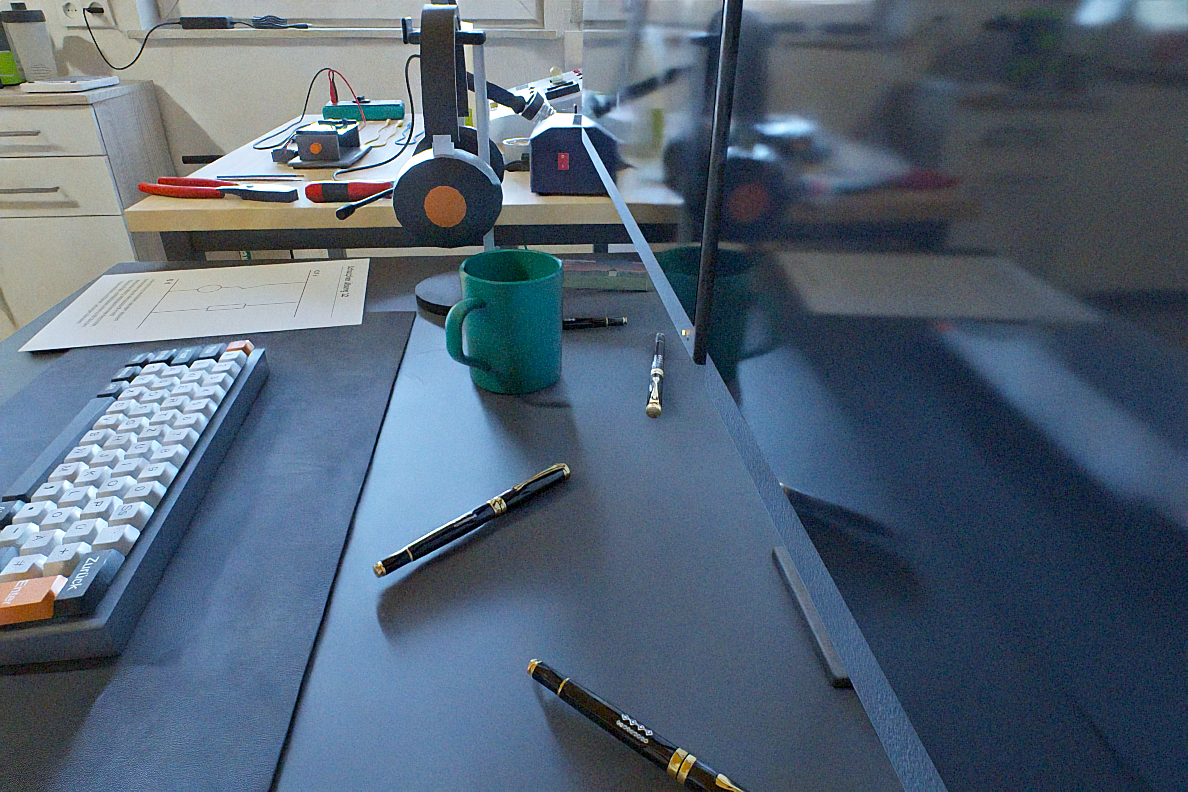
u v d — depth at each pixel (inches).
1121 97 3.10
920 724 4.94
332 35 77.01
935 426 4.66
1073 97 3.37
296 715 12.08
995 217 3.98
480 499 17.45
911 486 4.98
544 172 34.33
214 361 20.94
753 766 11.38
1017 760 3.93
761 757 11.52
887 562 5.35
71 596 12.43
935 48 4.49
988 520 4.14
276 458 18.67
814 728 12.00
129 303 28.01
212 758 11.22
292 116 81.74
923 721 4.90
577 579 15.07
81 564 13.17
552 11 78.94
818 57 6.25
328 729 11.86
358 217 33.24
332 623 13.90
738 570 15.37
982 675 4.23
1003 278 3.94
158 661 12.86
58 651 12.57
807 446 6.83
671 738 11.81
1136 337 3.07
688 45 10.93
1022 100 3.72
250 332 25.58
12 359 23.82
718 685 12.75
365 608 14.26
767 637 13.74
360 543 15.97
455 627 13.86
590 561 15.56
